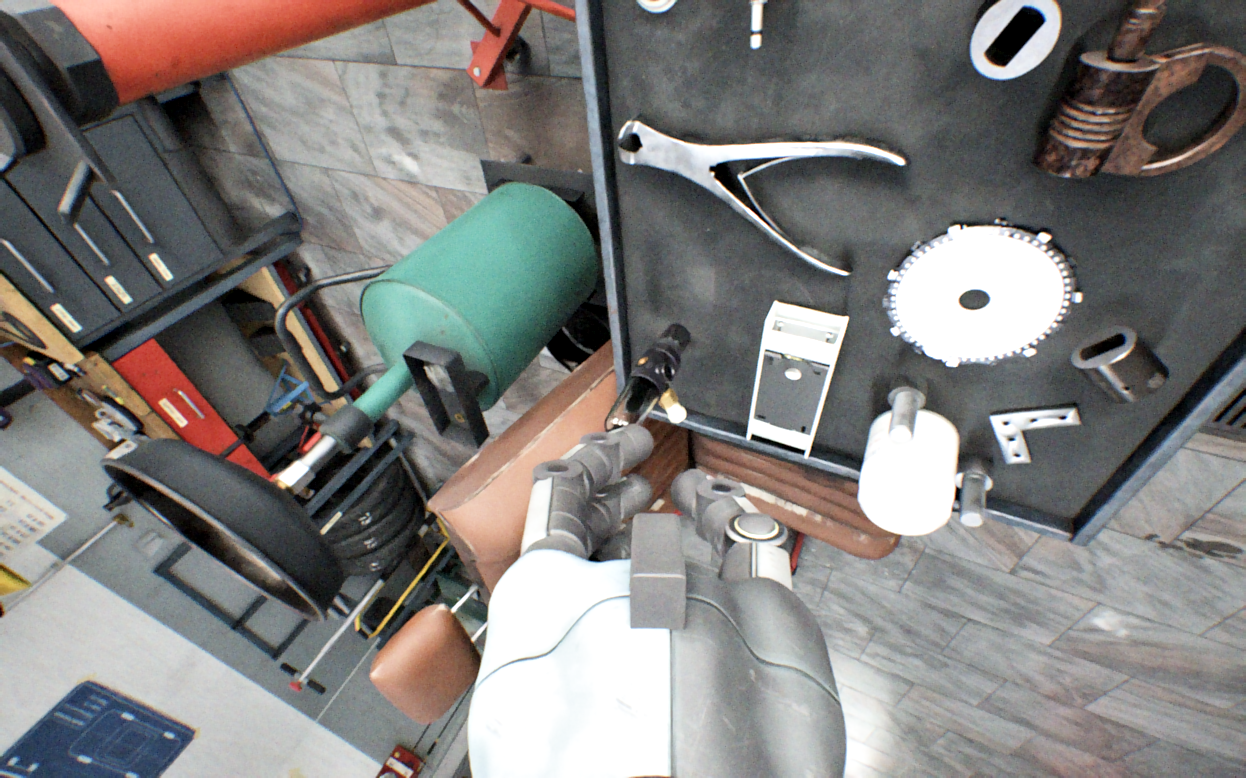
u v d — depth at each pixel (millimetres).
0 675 2187
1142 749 2135
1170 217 344
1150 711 1967
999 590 1890
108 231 1679
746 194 452
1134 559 1565
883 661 2540
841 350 512
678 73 413
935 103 357
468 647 913
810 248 449
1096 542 1583
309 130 1858
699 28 387
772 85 391
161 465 779
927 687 2524
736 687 145
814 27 358
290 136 1919
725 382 604
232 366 2698
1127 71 283
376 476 2939
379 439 2992
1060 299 398
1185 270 359
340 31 690
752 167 427
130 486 932
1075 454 479
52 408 2120
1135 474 448
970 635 2127
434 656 838
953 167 377
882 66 356
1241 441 1233
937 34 334
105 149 1624
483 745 153
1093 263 378
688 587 158
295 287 2434
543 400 957
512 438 893
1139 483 452
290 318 2355
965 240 399
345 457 3155
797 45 369
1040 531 529
